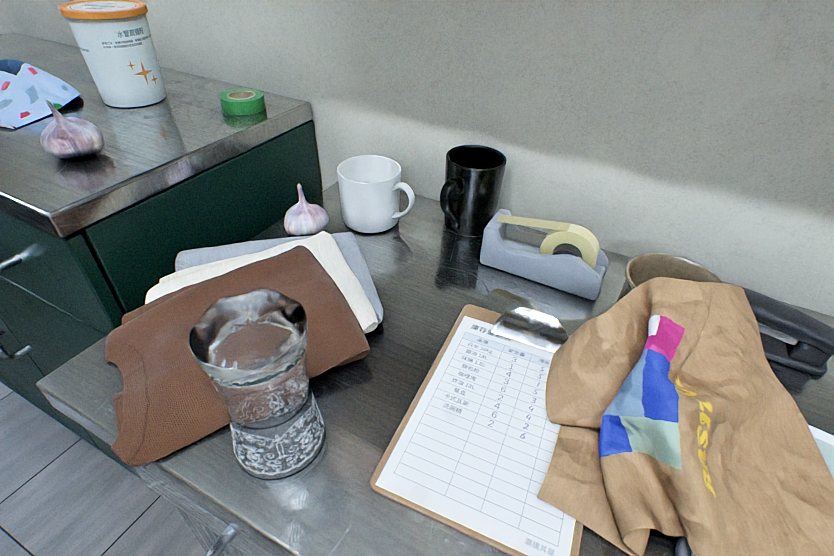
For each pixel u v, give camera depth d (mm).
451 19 557
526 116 579
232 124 632
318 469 365
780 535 315
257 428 315
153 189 526
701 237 561
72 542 987
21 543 981
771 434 370
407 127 669
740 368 373
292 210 601
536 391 430
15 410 1230
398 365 452
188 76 793
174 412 381
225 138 597
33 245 512
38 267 545
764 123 470
